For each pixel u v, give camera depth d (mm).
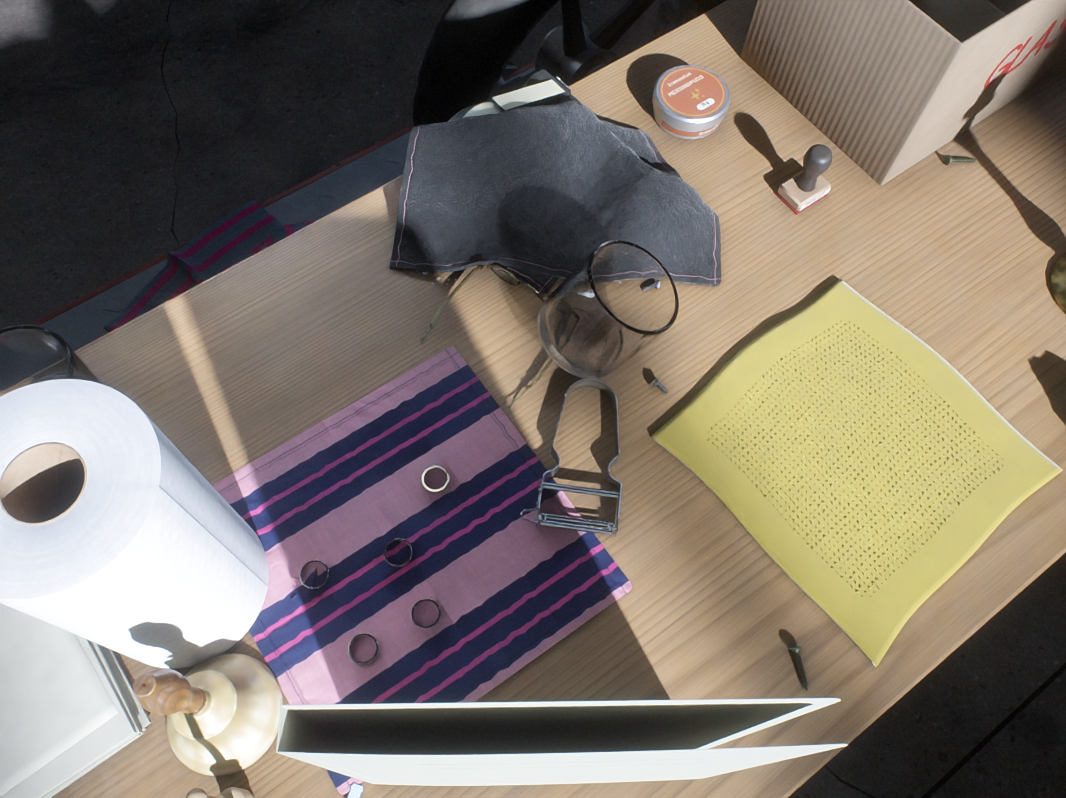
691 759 421
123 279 1628
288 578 701
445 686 668
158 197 1936
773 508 732
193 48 2126
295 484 735
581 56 1426
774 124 916
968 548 720
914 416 772
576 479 743
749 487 739
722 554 719
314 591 695
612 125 875
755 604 702
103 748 623
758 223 861
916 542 723
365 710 387
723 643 688
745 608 700
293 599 691
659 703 381
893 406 776
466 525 722
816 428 764
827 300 819
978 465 753
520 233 838
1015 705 1521
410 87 2090
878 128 847
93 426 503
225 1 2196
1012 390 789
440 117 1319
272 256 832
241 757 635
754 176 886
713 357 797
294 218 1696
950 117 852
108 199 1931
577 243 830
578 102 841
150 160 1979
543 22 2191
